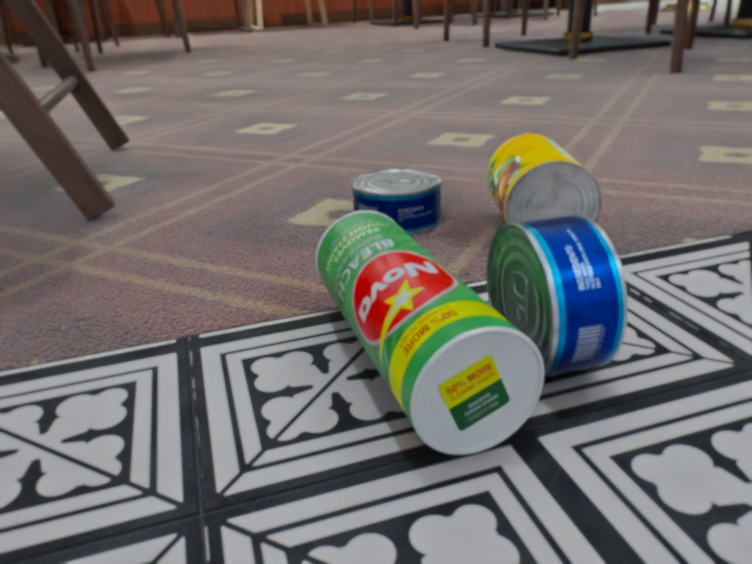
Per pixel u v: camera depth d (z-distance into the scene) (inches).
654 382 13.18
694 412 12.20
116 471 11.49
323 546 9.68
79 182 24.49
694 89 47.16
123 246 22.33
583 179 18.87
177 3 107.49
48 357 15.41
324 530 9.97
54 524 10.38
